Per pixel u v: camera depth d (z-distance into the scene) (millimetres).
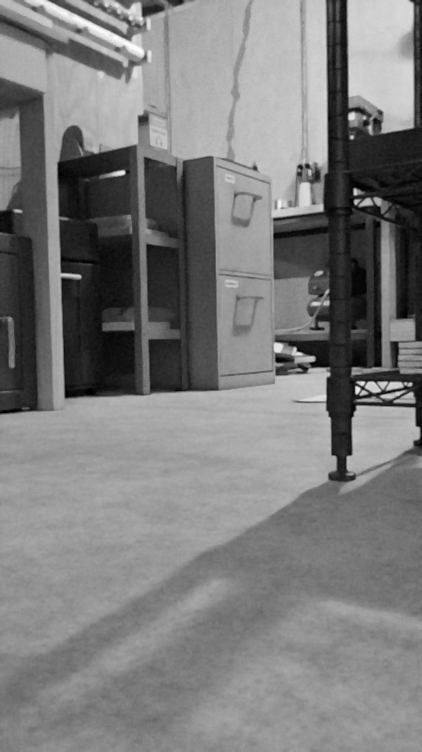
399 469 885
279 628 407
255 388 2388
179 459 993
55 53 2499
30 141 1740
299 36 4287
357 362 4199
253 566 519
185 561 534
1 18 1583
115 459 1005
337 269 809
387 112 4014
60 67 2520
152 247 2431
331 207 802
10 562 541
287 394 2104
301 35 4280
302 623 414
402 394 779
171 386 2419
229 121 4591
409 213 3645
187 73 4754
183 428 1342
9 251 1678
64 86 2536
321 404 1768
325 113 4222
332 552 549
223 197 2321
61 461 997
